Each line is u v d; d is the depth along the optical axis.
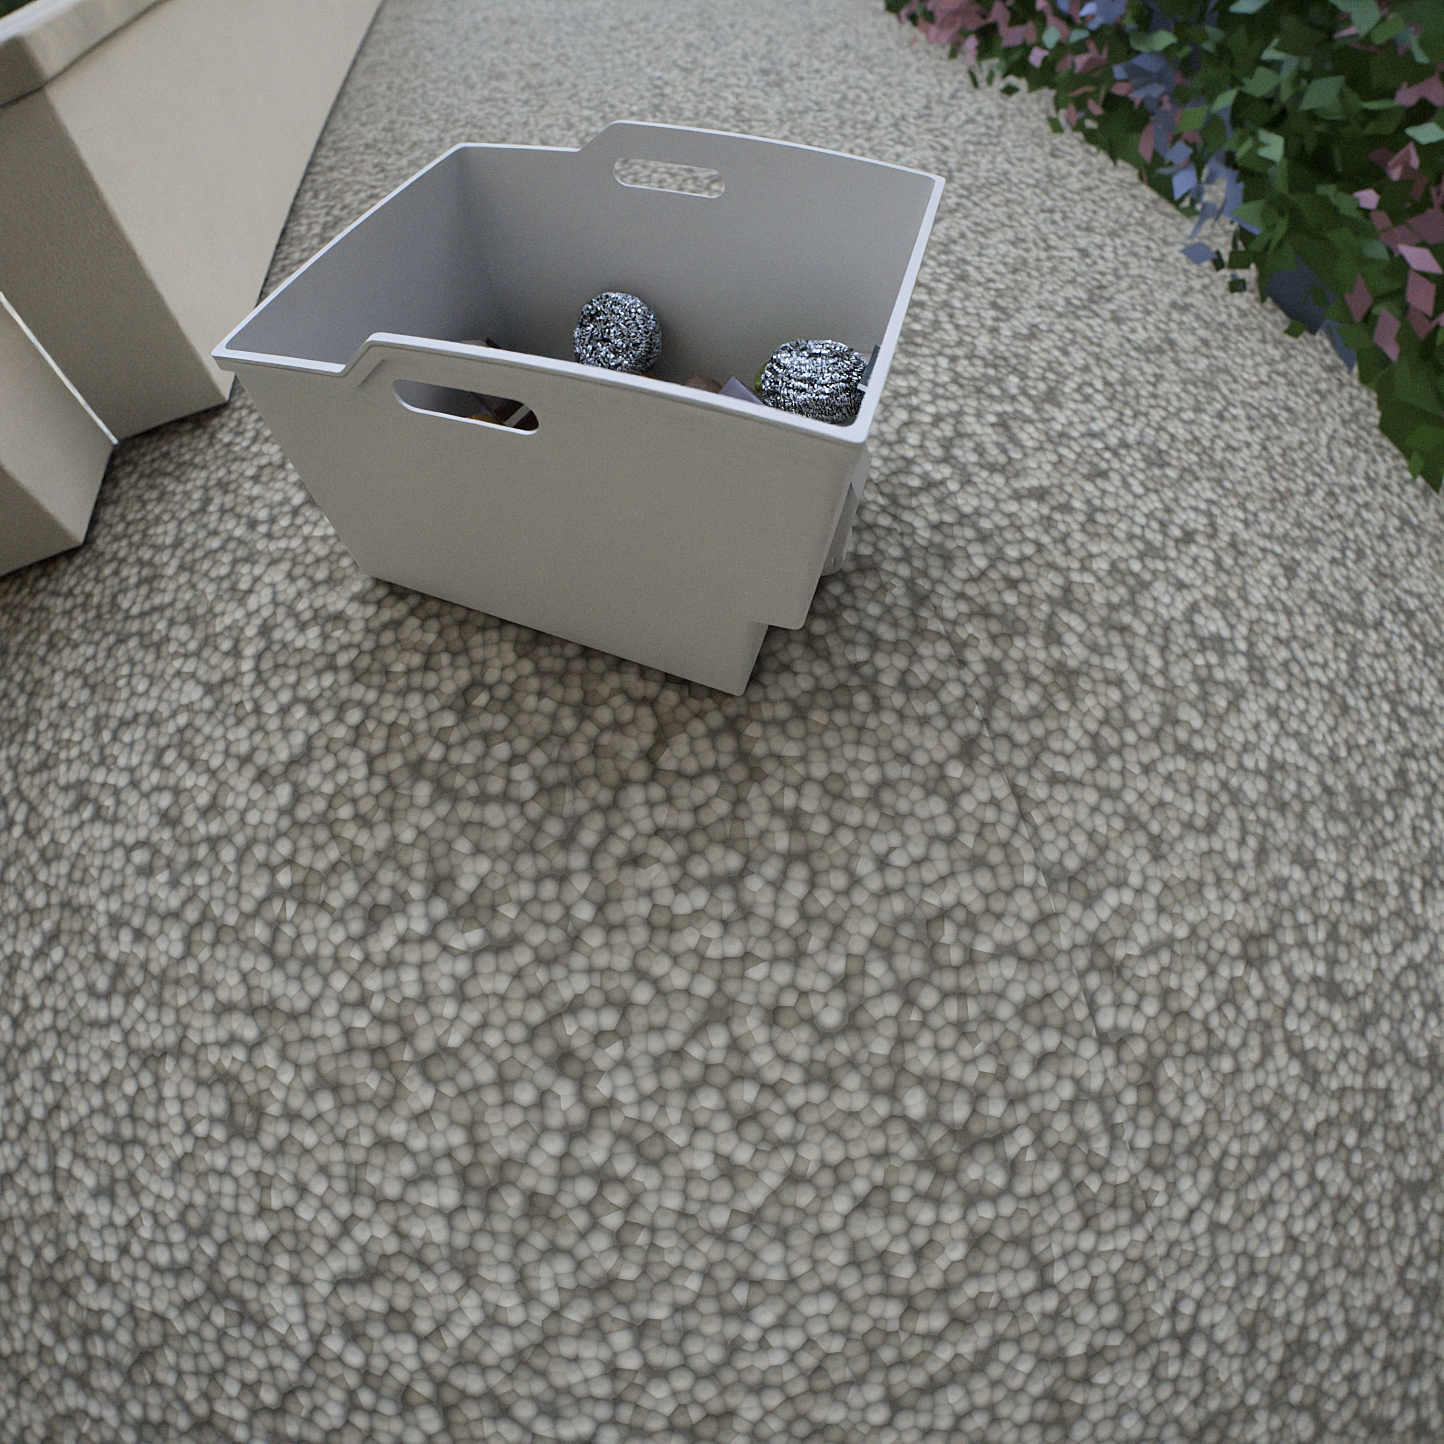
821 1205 0.413
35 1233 0.359
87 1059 0.428
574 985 0.478
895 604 0.618
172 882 0.497
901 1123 0.437
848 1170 0.423
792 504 0.344
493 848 0.520
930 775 0.549
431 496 0.454
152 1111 0.416
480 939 0.491
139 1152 0.401
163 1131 0.411
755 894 0.509
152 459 0.711
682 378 0.674
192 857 0.507
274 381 0.386
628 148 0.467
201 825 0.519
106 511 0.676
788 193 0.465
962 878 0.513
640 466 0.358
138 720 0.560
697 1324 0.376
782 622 0.445
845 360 0.495
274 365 0.364
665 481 0.362
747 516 0.365
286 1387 0.336
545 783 0.543
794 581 0.401
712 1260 0.397
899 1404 0.347
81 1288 0.346
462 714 0.567
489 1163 0.422
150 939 0.475
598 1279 0.389
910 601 0.619
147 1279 0.358
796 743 0.560
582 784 0.543
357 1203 0.403
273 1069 0.440
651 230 0.532
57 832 0.509
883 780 0.547
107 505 0.680
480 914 0.498
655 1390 0.354
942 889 0.510
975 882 0.512
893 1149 0.429
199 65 0.623
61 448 0.607
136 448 0.721
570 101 1.164
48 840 0.506
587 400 0.325
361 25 1.514
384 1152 0.420
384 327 0.516
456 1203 0.408
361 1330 0.362
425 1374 0.351
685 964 0.486
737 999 0.476
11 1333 0.319
